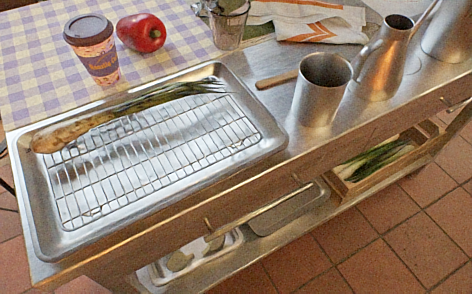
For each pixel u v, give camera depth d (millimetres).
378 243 1329
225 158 501
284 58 674
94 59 556
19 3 1984
